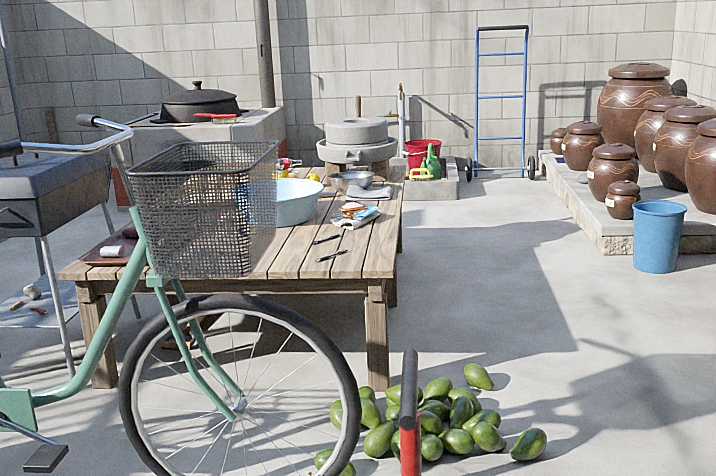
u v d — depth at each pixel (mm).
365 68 5375
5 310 2591
